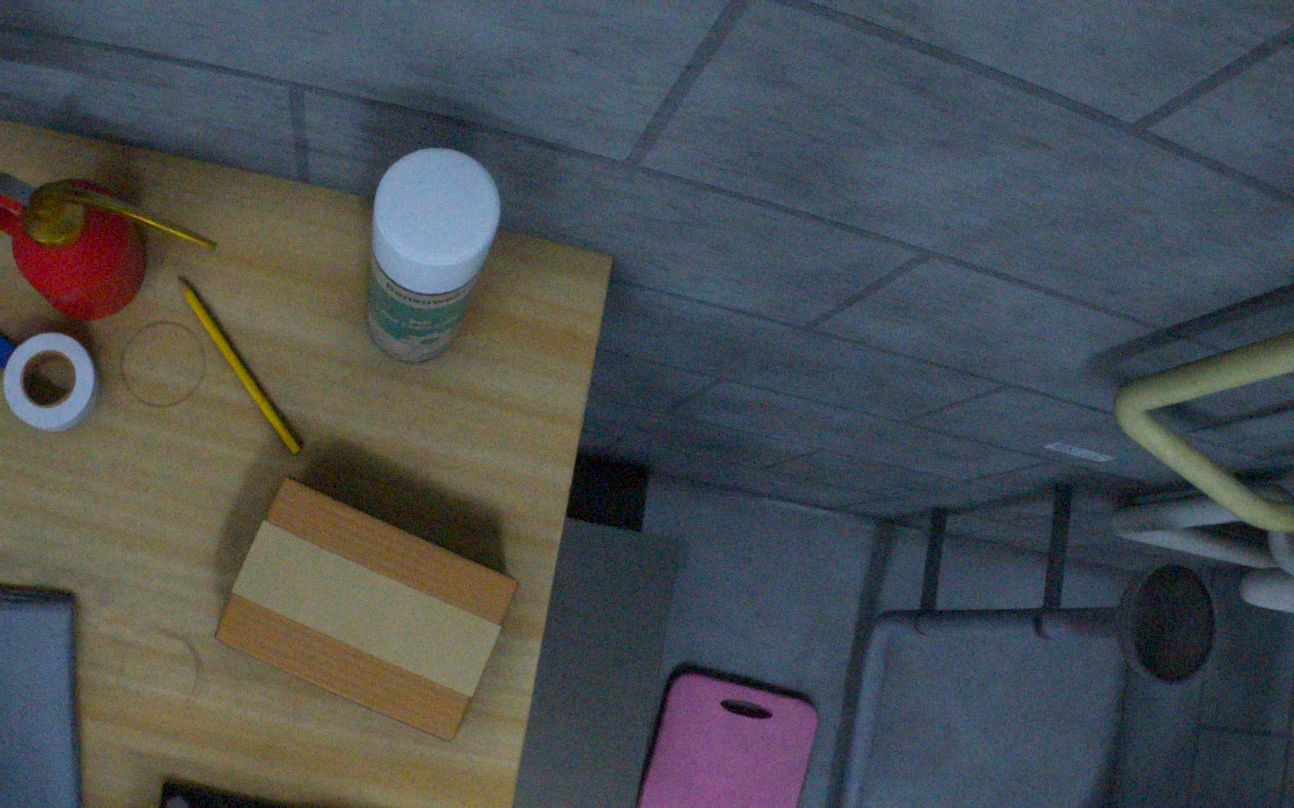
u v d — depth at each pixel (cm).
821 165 56.5
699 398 112.7
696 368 101.4
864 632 166.4
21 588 62.9
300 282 70.6
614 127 56.7
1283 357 56.8
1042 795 169.1
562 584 135.9
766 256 70.9
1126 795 168.2
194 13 50.5
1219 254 55.6
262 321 69.6
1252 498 75.4
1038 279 65.1
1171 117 43.8
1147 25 38.0
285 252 70.7
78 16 51.9
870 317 78.6
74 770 60.7
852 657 165.2
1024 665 172.2
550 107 55.6
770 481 153.3
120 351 67.0
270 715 65.4
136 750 62.9
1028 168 51.7
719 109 52.7
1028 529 155.5
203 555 66.1
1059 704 172.7
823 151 54.9
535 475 72.1
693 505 163.4
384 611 63.4
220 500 67.0
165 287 68.4
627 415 127.1
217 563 66.3
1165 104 43.0
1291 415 79.9
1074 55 41.3
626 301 85.6
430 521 70.0
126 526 65.2
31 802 59.3
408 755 67.0
